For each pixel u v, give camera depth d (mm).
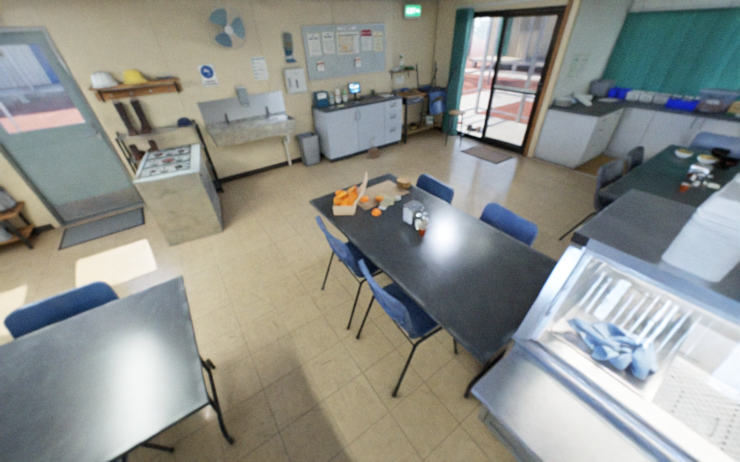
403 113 5953
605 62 4821
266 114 4391
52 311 1536
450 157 5016
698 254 744
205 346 2152
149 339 1377
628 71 4670
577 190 3893
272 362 2028
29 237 3439
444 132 5979
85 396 1168
